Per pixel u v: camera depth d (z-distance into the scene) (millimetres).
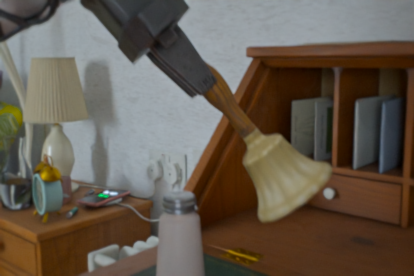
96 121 1620
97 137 1626
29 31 1833
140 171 1500
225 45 1226
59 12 1689
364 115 824
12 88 1968
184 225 544
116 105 1540
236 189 840
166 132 1404
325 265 633
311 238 728
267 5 1132
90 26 1583
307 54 792
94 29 1571
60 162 1495
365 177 803
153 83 1416
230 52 1218
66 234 1234
